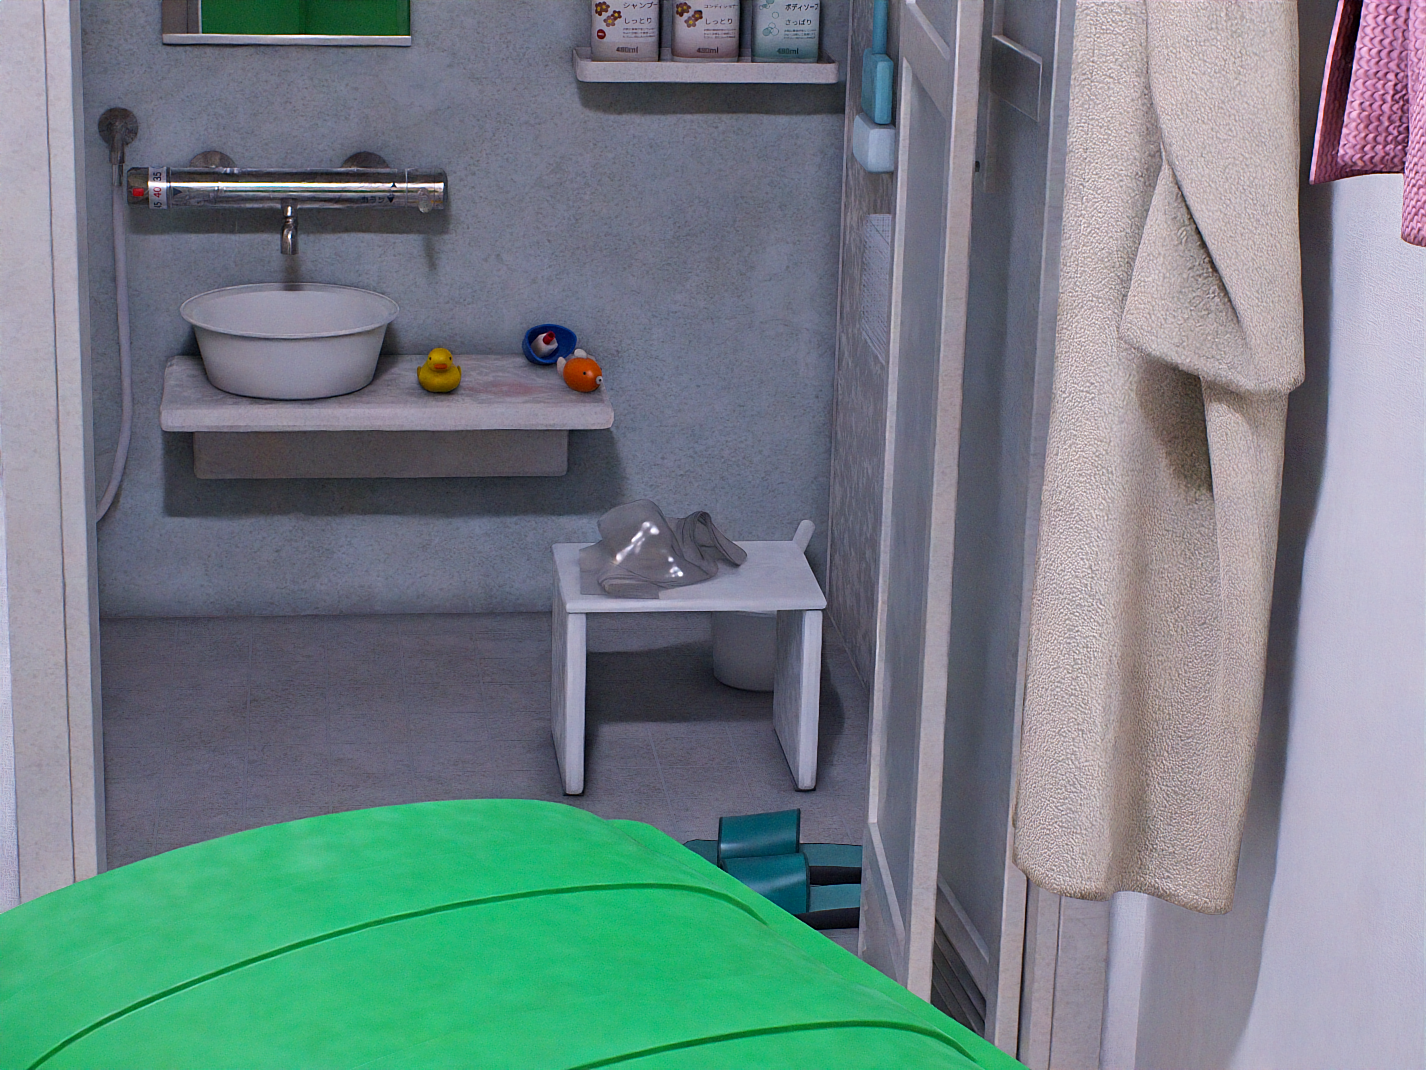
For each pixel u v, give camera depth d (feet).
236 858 5.854
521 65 14.533
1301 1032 8.250
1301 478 8.202
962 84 9.007
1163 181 7.657
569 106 14.617
